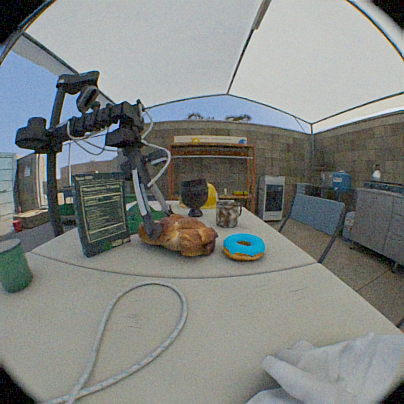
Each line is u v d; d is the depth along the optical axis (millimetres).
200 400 55
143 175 368
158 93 2292
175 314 164
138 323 140
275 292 200
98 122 287
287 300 178
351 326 96
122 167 371
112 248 335
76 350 73
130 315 151
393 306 437
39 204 3014
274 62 1437
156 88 2088
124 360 85
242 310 172
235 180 3275
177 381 74
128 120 319
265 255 322
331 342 89
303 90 1844
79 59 786
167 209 467
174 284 228
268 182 2908
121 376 64
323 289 182
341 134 2180
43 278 159
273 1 450
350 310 121
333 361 54
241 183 3293
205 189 626
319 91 1660
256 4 544
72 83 330
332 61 930
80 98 363
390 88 646
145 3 433
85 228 268
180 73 1787
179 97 2669
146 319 149
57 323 93
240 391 63
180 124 2973
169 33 912
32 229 1976
